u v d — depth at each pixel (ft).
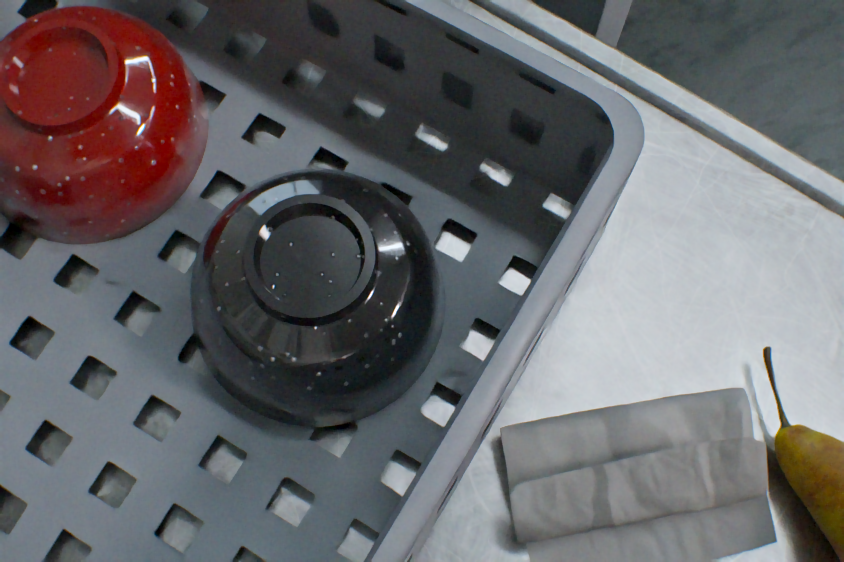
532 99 1.559
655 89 1.847
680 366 1.717
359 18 1.621
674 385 1.707
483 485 1.647
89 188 1.603
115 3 1.846
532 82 1.601
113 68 1.583
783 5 2.611
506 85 1.564
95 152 1.584
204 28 1.836
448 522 1.628
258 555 1.569
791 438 1.614
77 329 1.663
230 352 1.534
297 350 1.502
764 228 1.797
